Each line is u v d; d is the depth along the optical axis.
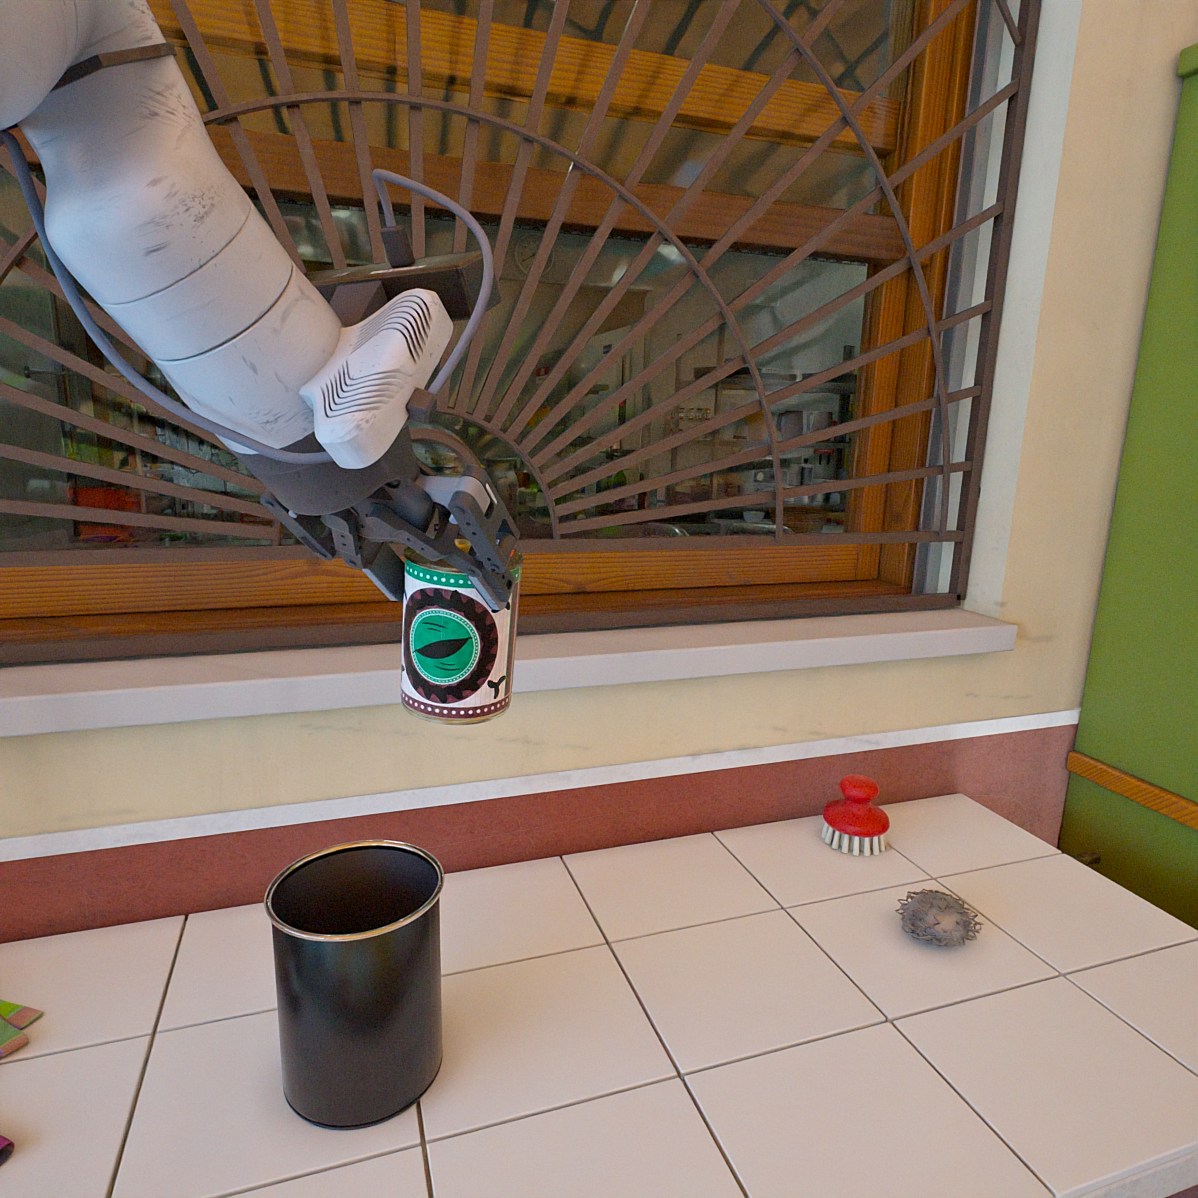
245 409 0.320
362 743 0.808
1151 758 1.036
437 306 0.336
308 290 0.324
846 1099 0.581
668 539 0.936
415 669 0.488
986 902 0.833
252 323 0.303
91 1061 0.598
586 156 0.816
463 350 0.330
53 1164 0.515
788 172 0.891
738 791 0.970
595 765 0.901
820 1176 0.520
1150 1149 0.546
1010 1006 0.681
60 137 0.279
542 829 0.893
